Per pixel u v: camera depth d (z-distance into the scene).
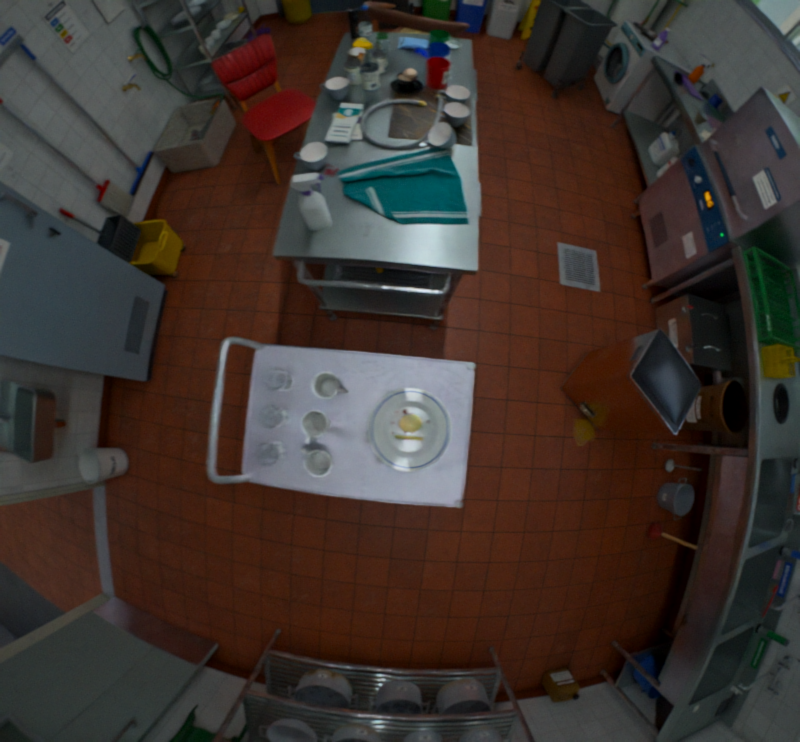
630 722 1.025
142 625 1.490
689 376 1.206
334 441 1.000
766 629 0.753
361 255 1.037
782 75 0.653
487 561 1.749
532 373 1.897
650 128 1.952
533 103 2.208
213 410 0.879
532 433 1.850
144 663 1.162
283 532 1.768
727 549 1.005
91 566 1.679
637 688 1.322
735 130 0.882
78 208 1.314
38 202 1.000
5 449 0.950
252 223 2.023
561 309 1.951
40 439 1.027
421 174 1.080
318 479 0.984
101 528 1.730
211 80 2.007
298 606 1.702
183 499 1.782
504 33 2.297
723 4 0.768
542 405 1.872
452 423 1.009
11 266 0.725
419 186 1.073
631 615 1.666
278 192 2.056
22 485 1.048
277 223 2.021
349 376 1.026
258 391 1.019
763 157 0.762
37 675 0.617
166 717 0.950
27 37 0.463
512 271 1.981
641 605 1.674
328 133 1.083
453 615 1.700
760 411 0.984
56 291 1.007
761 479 1.156
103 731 0.571
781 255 1.003
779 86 0.710
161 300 1.904
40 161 0.913
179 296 1.956
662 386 1.197
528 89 2.236
